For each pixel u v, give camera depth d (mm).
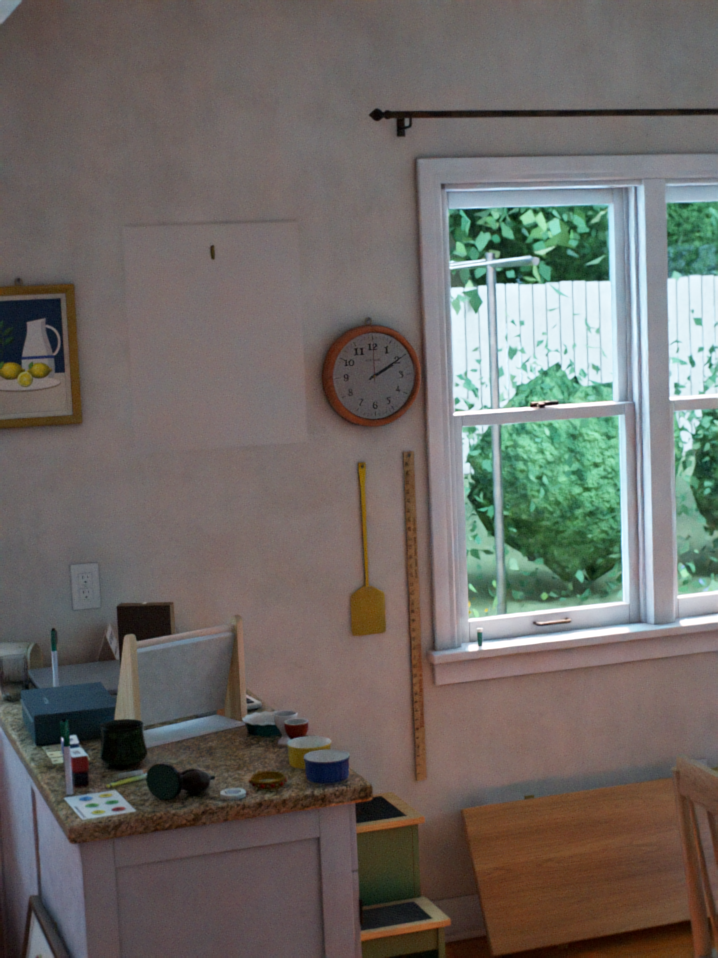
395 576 4694
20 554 4350
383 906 4448
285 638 4606
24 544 4351
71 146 4293
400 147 4580
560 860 4769
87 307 4345
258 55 4428
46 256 4299
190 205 4407
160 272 4398
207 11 4374
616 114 4689
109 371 4380
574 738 4926
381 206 4578
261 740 3608
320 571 4621
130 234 4364
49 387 4323
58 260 4310
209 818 3164
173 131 4374
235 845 3208
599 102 4759
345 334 4552
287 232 4500
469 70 4624
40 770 3451
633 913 4770
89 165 4313
